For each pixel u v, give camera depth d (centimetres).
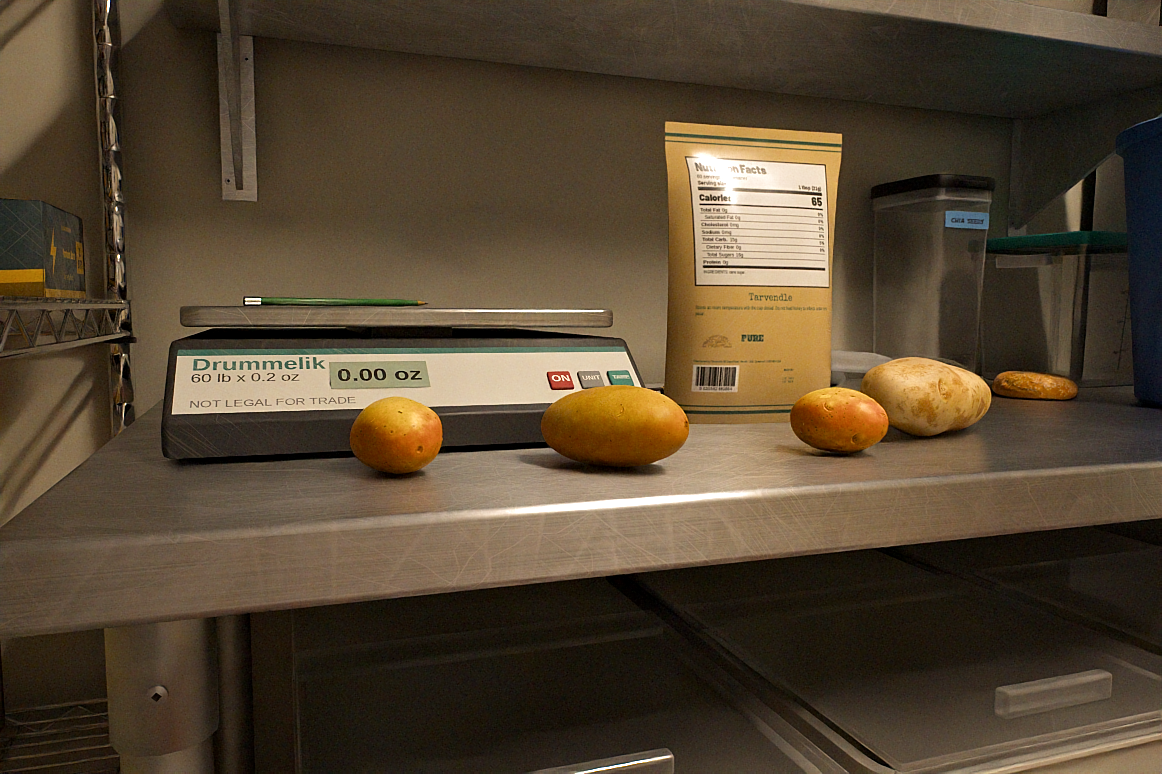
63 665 91.7
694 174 70.7
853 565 96.3
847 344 121.7
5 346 87.1
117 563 35.3
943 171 124.5
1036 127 125.6
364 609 80.9
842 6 82.1
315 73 94.6
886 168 121.1
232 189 92.7
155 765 40.3
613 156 107.2
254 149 93.0
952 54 96.2
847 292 120.9
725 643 110.3
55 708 89.5
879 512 48.2
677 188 70.8
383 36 91.6
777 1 80.2
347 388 55.2
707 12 83.3
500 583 41.0
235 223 93.3
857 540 47.8
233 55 77.6
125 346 87.0
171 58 89.7
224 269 93.4
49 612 34.6
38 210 65.3
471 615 79.6
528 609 81.3
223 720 89.1
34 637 90.5
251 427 51.7
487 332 77.8
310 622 77.5
